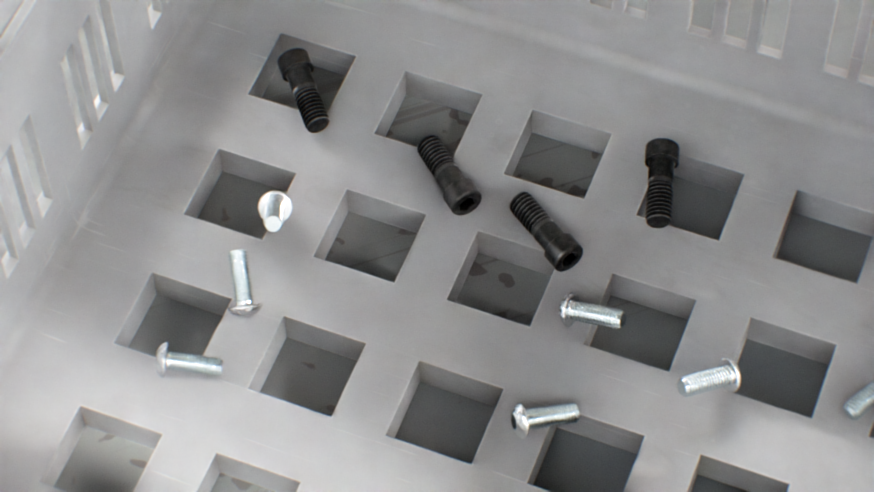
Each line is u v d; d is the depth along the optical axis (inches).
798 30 26.16
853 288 26.00
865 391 24.99
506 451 24.88
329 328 25.76
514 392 25.29
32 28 23.68
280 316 25.85
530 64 27.81
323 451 24.90
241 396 25.28
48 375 25.45
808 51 26.39
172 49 27.83
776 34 28.64
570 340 25.65
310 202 26.71
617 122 27.32
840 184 26.80
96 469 25.33
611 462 25.33
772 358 26.05
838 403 25.18
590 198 26.71
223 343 25.66
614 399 25.23
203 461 24.84
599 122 27.32
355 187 26.83
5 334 25.51
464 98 27.78
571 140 27.65
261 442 24.96
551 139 27.77
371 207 26.94
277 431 25.04
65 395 25.31
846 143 27.12
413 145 27.74
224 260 26.28
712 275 26.11
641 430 25.01
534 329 25.73
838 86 26.70
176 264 26.25
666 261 26.22
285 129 27.30
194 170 26.98
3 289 25.06
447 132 27.84
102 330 25.77
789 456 24.82
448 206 26.44
